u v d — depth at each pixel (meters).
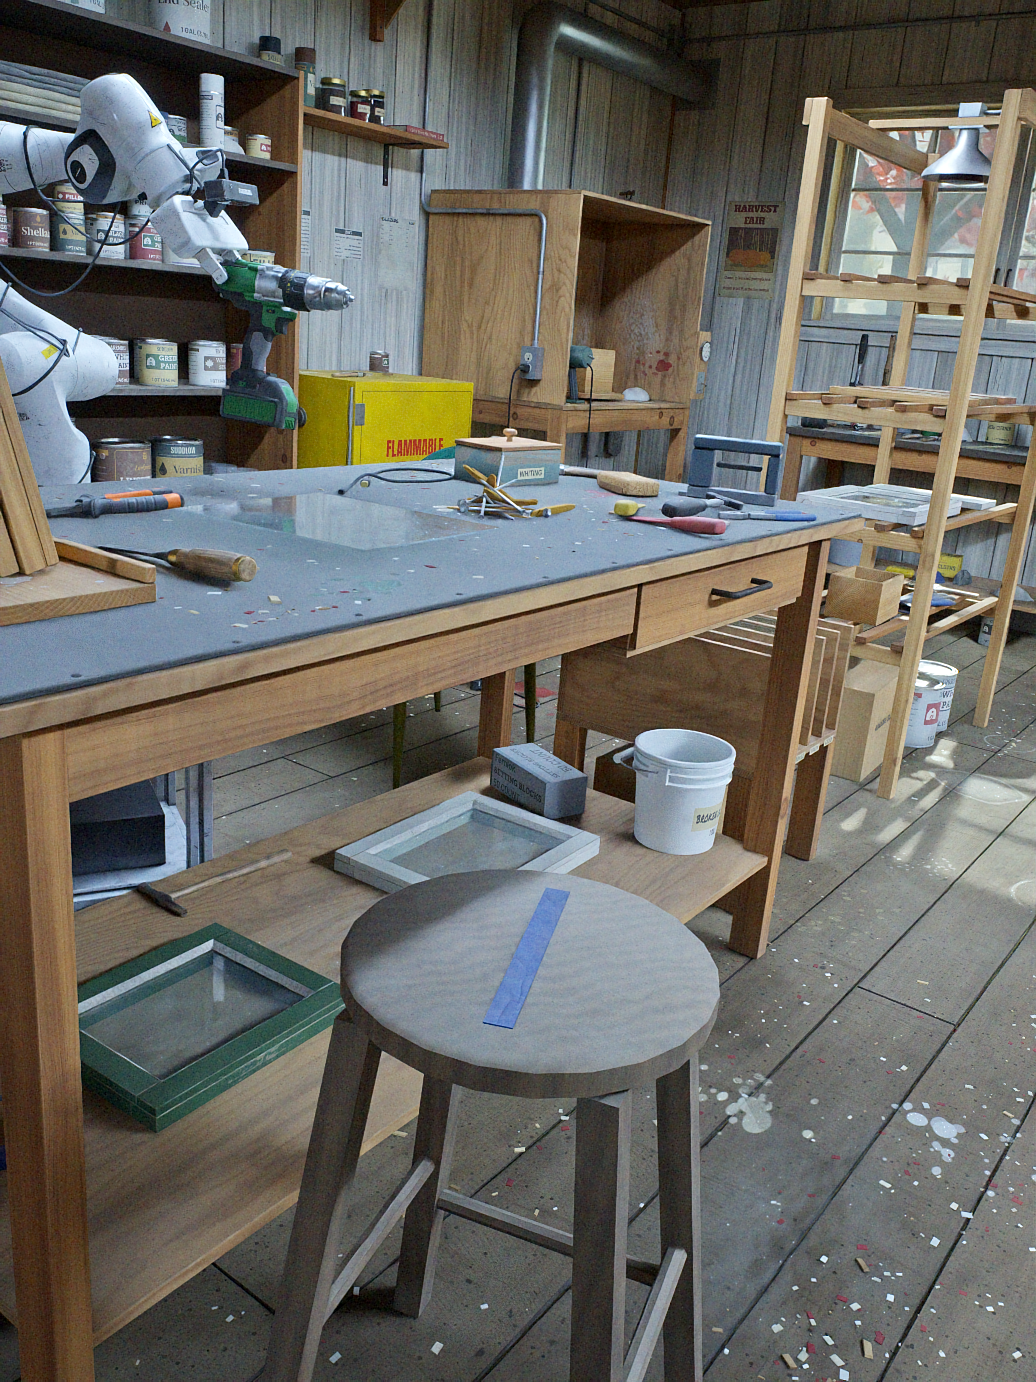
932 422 2.862
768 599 1.883
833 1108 1.835
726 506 1.971
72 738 0.898
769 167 5.438
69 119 2.935
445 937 1.026
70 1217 1.009
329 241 4.162
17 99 2.860
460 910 1.074
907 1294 1.482
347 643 1.055
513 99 4.636
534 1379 1.323
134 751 0.949
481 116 4.626
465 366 4.510
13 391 1.810
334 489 1.814
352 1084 0.960
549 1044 0.885
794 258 2.977
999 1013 2.140
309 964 1.713
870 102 5.096
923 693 3.490
